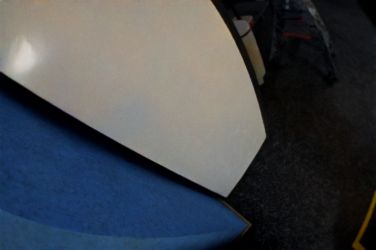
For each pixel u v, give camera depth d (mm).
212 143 608
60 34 214
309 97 786
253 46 874
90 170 258
